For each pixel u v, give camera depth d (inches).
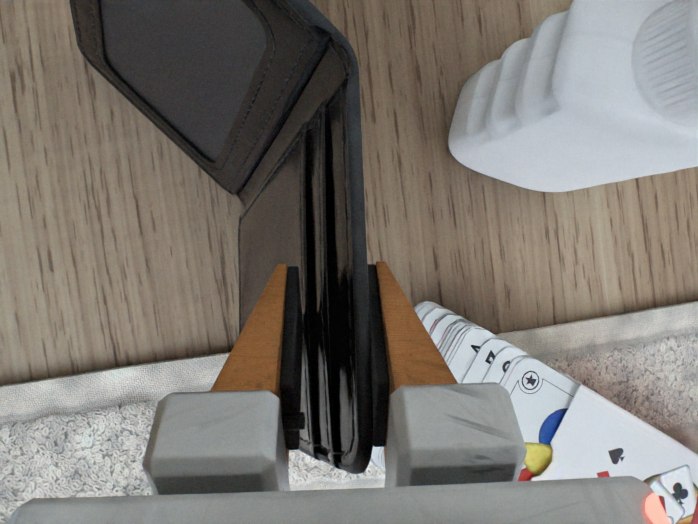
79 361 7.37
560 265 8.72
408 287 8.25
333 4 8.02
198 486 2.66
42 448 7.13
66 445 7.19
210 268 7.70
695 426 9.03
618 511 2.23
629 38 5.07
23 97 7.23
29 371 7.25
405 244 8.23
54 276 7.31
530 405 7.71
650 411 8.86
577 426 7.73
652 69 4.87
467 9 8.41
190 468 2.61
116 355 7.46
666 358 8.91
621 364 8.75
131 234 7.50
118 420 7.31
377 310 3.89
